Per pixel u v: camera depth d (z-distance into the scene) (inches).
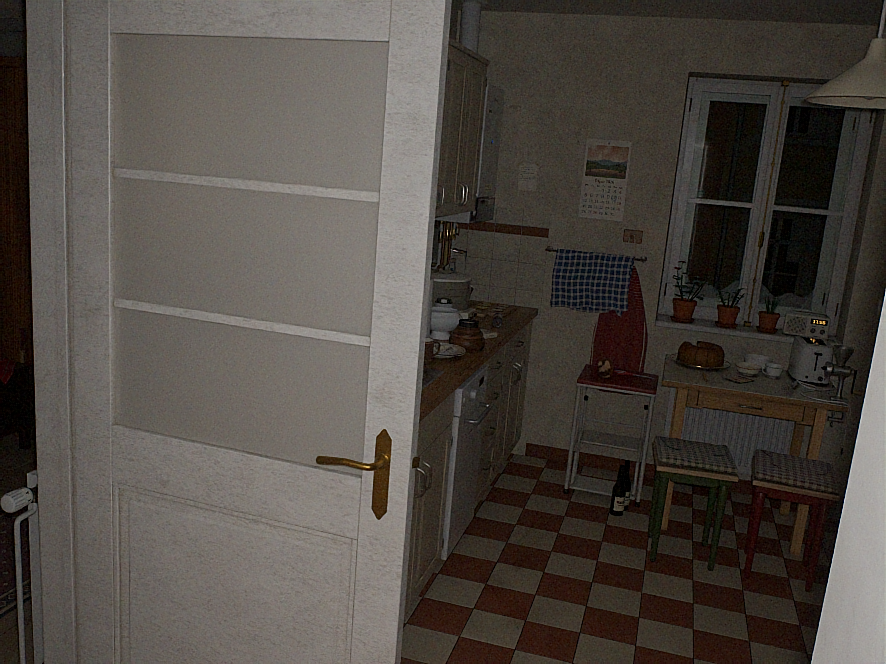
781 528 161.29
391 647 70.07
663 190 171.41
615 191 173.98
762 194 171.80
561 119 174.71
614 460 184.62
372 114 62.86
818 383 153.81
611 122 171.91
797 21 157.44
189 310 71.05
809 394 147.34
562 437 187.55
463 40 164.84
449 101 135.62
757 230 172.95
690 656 115.67
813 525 143.57
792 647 119.80
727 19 161.64
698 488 178.86
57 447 80.49
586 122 173.35
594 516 160.24
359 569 69.70
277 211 66.94
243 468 71.70
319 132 64.53
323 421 69.06
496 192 181.64
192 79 67.30
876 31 154.89
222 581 74.91
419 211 62.29
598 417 184.28
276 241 67.46
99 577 79.47
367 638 70.70
